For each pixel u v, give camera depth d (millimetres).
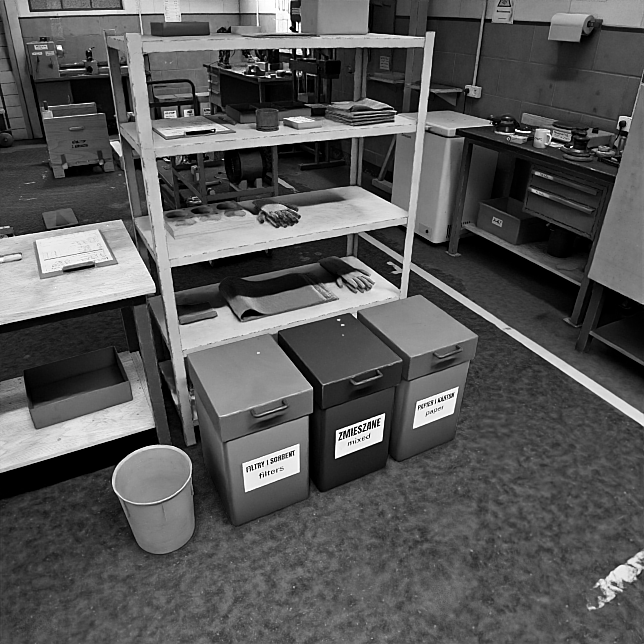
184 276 3330
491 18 3558
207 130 1632
